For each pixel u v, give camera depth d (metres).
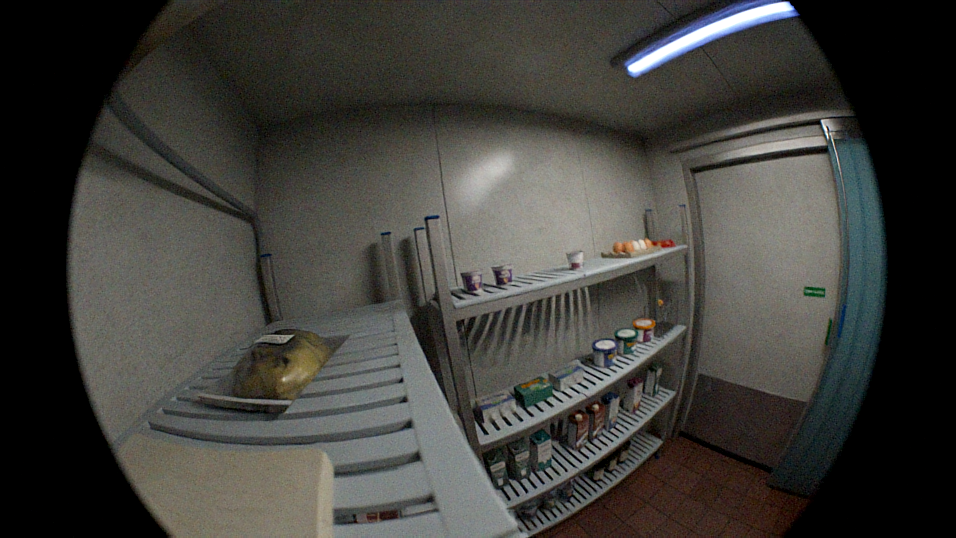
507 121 0.933
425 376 0.246
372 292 0.784
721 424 0.906
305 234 0.696
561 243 1.038
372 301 0.784
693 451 1.014
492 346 0.941
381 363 0.288
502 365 0.960
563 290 0.691
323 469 0.096
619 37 0.441
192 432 0.091
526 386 0.812
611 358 0.889
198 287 0.307
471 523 0.077
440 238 0.558
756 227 0.754
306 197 0.690
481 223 0.908
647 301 1.300
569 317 1.070
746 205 0.791
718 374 1.013
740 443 0.705
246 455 0.086
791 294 0.558
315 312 0.716
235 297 0.461
